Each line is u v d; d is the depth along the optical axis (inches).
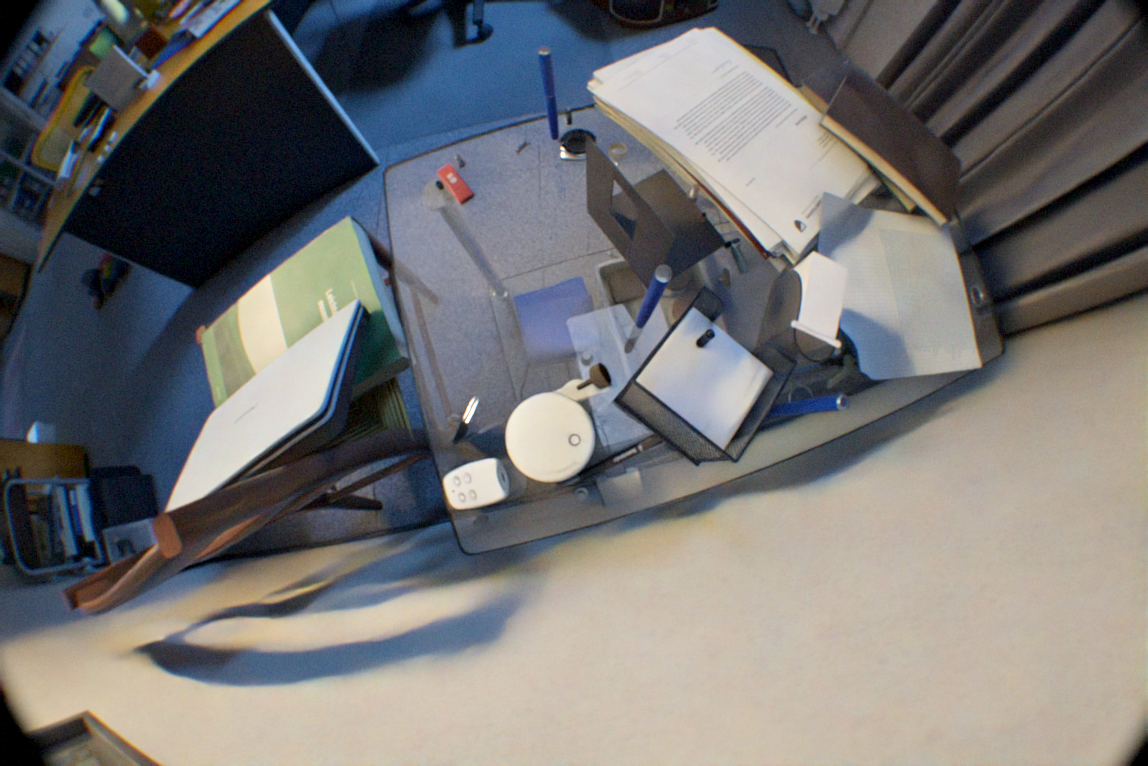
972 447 10.84
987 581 4.63
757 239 16.02
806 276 12.83
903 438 16.30
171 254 34.00
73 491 27.67
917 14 27.74
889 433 18.31
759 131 16.00
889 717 3.31
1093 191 12.23
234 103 23.93
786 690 5.03
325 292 21.88
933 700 3.09
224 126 25.39
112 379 41.85
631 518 21.12
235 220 37.73
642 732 5.18
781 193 15.60
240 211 37.07
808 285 12.58
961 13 16.71
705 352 13.43
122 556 25.20
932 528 7.70
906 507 9.61
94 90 10.07
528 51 46.77
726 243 15.93
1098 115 8.62
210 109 22.42
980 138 22.59
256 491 9.25
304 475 12.00
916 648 4.34
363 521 39.58
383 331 21.54
